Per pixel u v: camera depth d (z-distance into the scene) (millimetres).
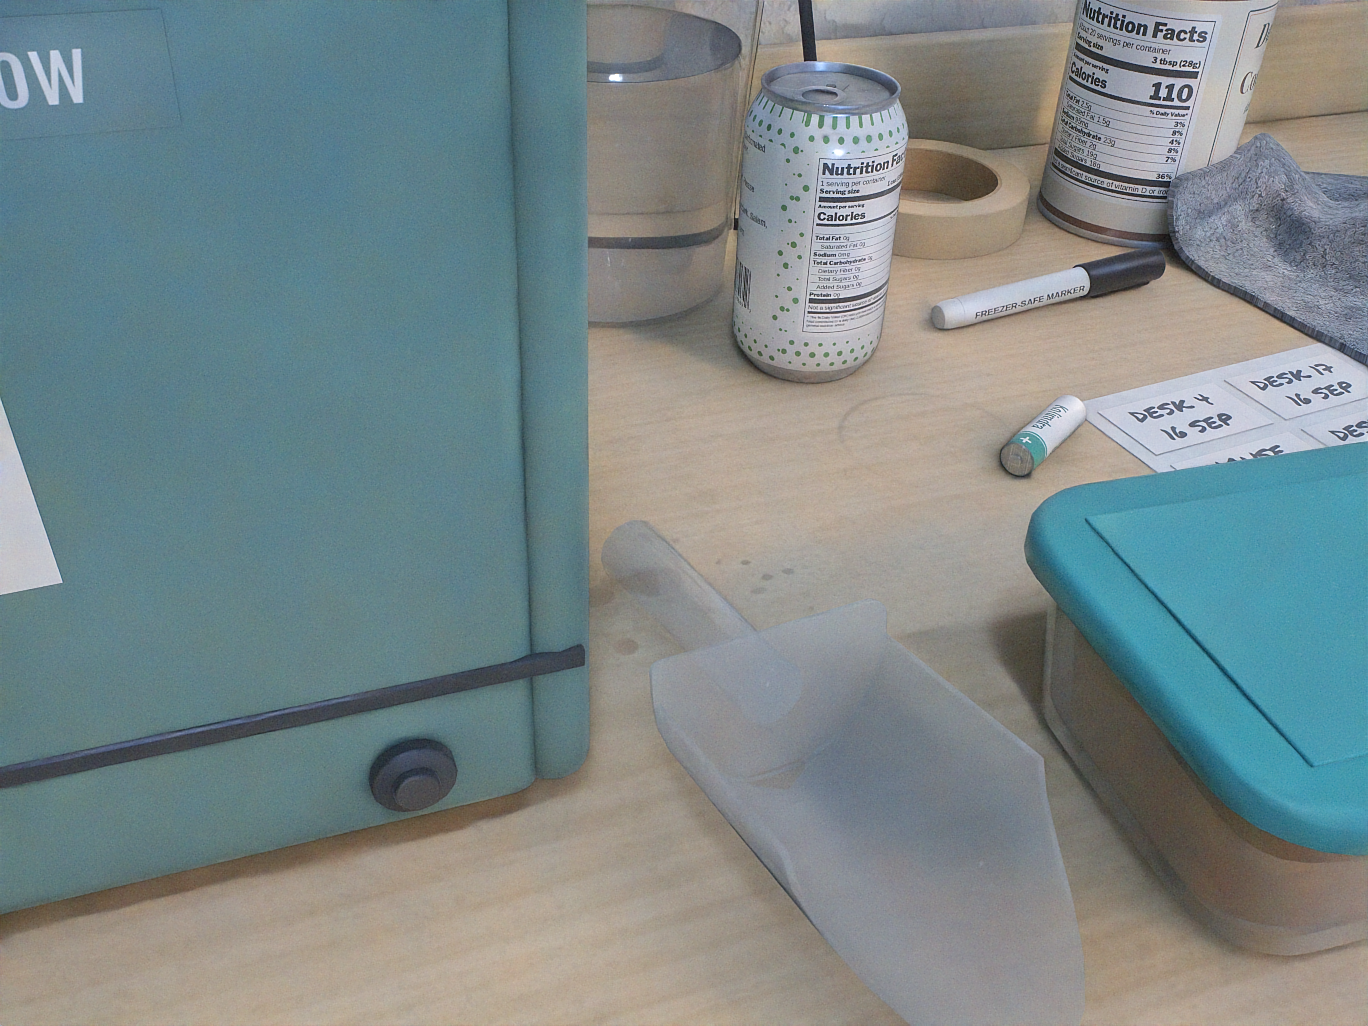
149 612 293
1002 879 367
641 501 507
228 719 317
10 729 298
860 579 473
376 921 349
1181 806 355
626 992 334
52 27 224
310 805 341
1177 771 352
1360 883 341
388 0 240
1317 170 817
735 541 489
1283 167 705
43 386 257
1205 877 355
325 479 290
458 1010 328
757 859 370
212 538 288
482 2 246
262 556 295
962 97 796
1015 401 578
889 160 529
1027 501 516
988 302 627
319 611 308
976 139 815
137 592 289
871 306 566
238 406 273
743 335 581
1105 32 671
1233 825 338
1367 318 646
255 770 328
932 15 781
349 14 239
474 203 267
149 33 229
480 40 249
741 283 572
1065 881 368
